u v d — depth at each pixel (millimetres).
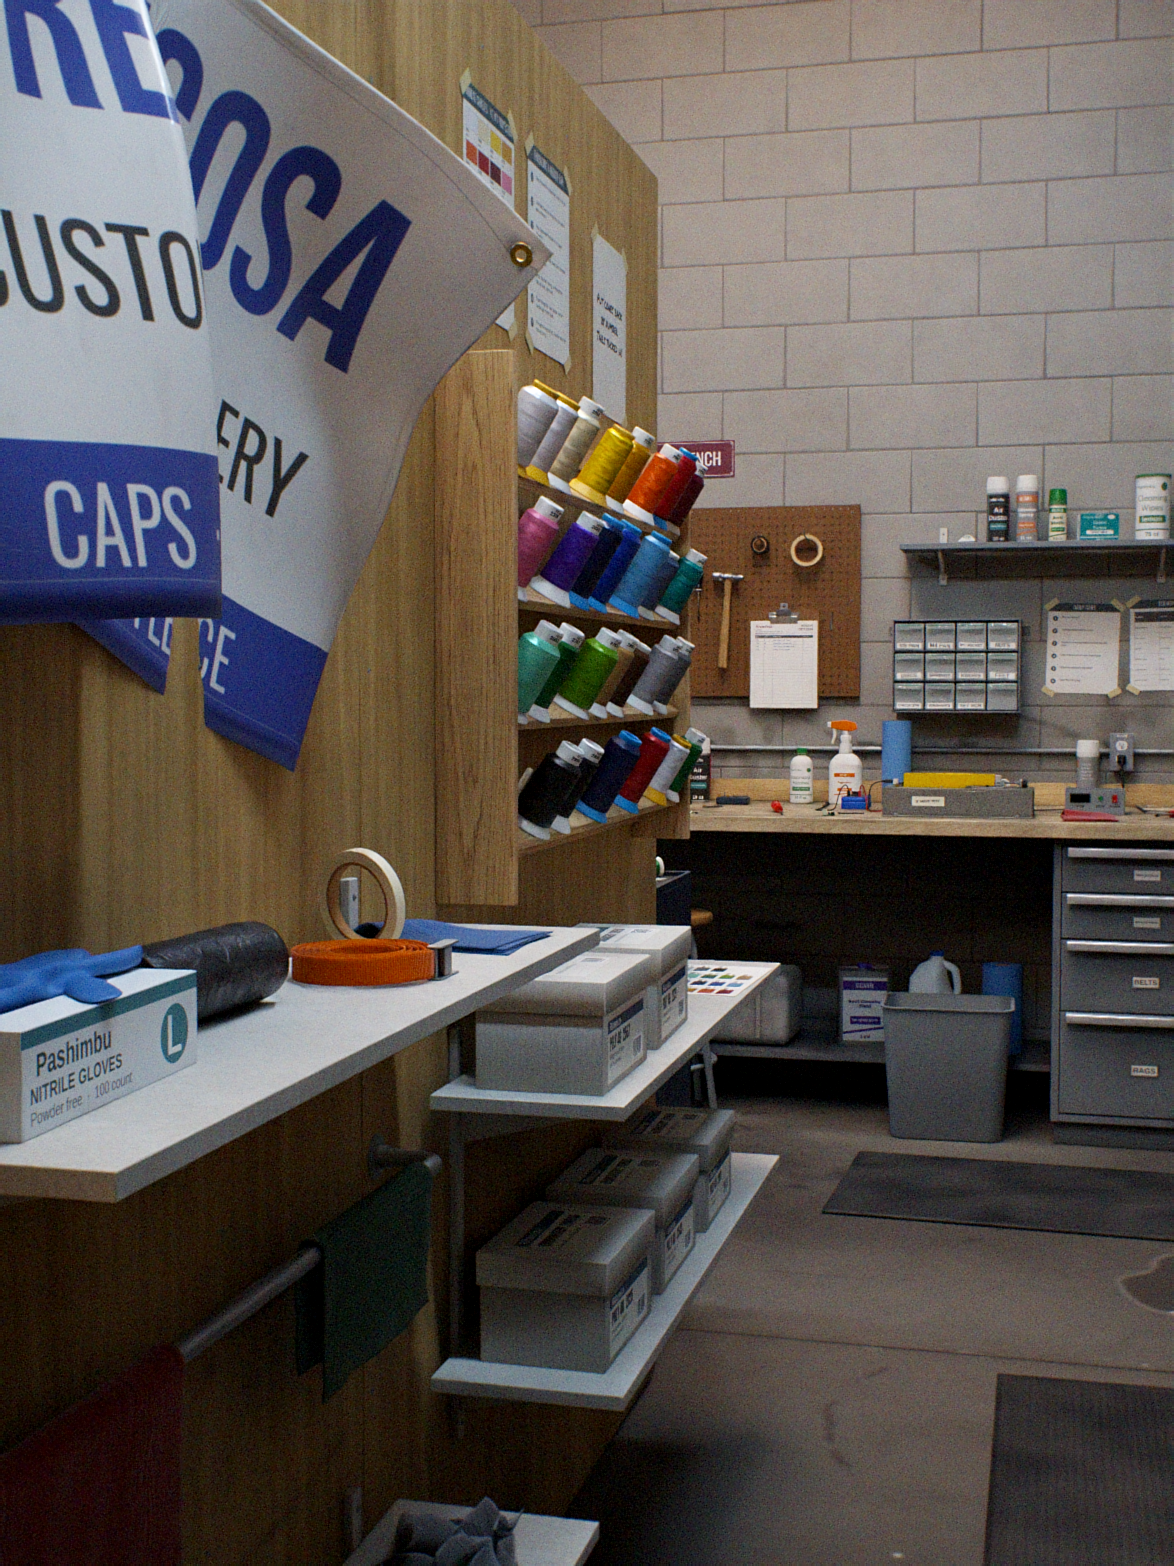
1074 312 5817
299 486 1772
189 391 1380
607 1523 2886
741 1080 6121
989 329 5882
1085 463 5829
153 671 1577
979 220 5874
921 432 5950
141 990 1233
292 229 1727
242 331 1705
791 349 6041
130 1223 1554
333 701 1960
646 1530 2862
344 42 1965
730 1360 3583
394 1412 2164
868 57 5935
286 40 1663
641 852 3339
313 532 1790
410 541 2177
